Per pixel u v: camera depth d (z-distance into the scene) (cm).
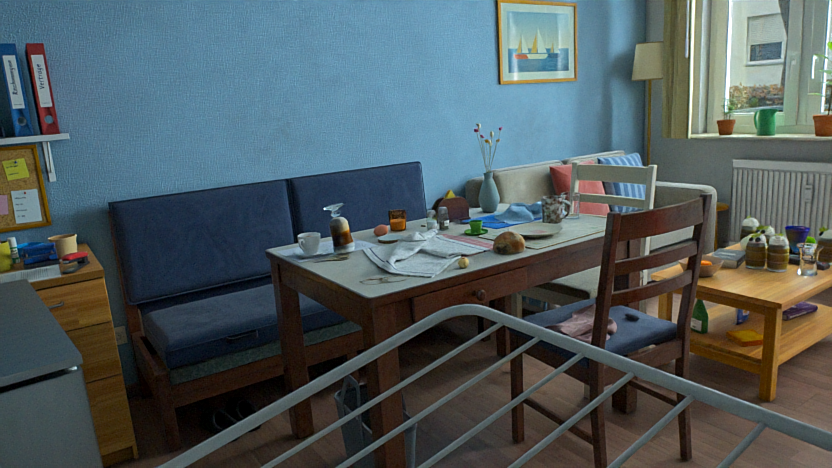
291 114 292.5
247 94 278.9
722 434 209.2
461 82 347.8
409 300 161.2
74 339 199.6
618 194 371.6
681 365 191.1
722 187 408.3
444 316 67.1
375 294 154.5
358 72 309.5
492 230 219.9
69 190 243.6
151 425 242.4
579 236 200.1
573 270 197.4
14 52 201.3
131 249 248.3
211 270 267.4
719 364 261.9
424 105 335.6
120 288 260.3
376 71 315.4
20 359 97.1
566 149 406.0
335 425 53.0
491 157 369.2
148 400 264.5
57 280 193.5
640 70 410.5
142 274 251.3
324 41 296.5
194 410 252.8
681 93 395.0
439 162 347.4
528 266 185.1
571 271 197.0
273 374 240.6
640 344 183.4
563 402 239.2
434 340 310.7
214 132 273.0
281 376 280.2
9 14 223.3
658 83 434.5
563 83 395.0
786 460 192.0
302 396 58.5
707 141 411.4
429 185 345.8
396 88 323.8
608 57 416.3
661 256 168.6
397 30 318.8
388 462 164.5
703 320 256.7
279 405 57.4
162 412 217.5
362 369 282.1
